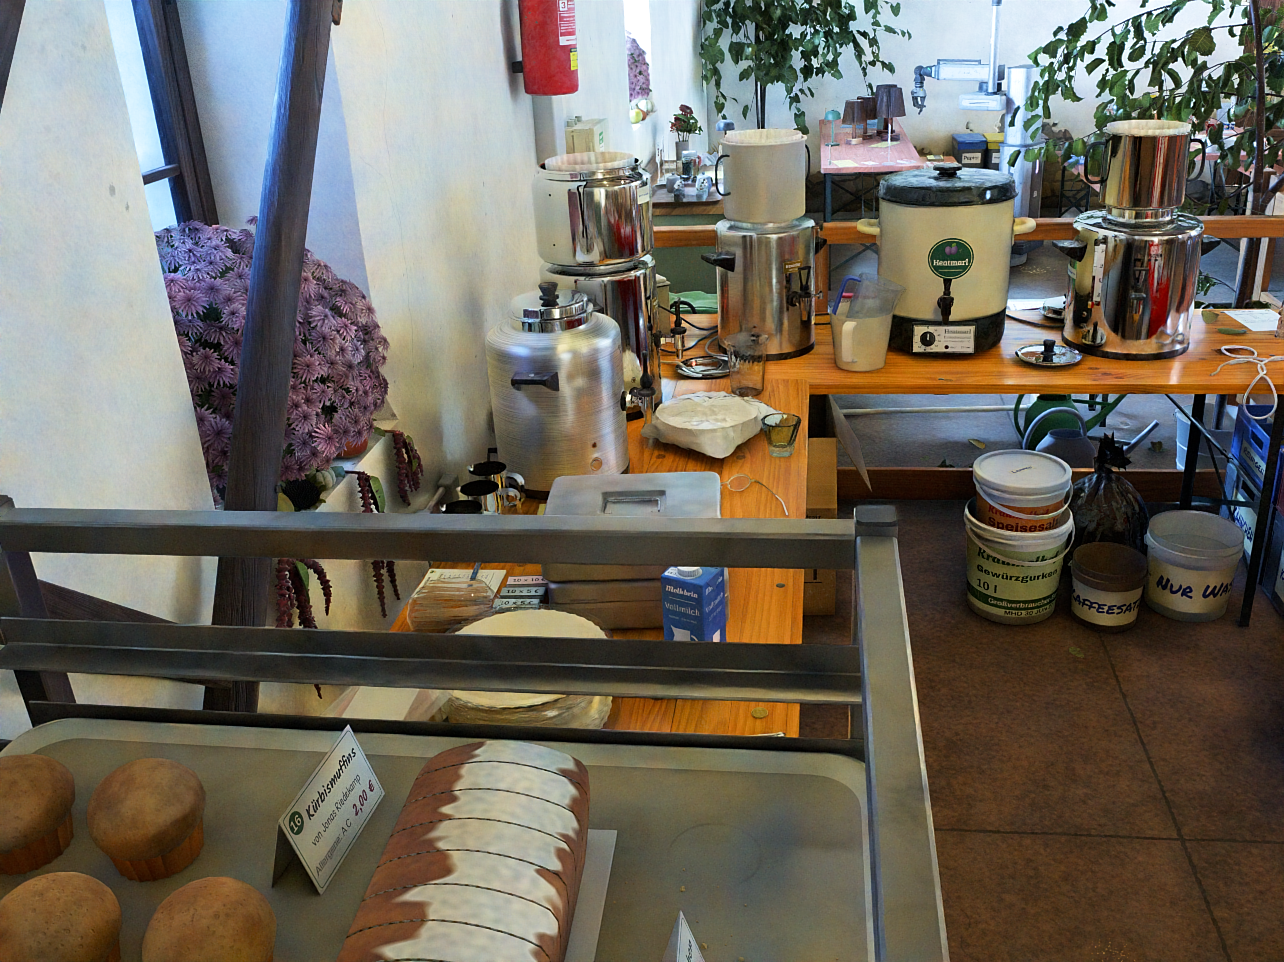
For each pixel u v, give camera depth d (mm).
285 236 1596
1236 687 2909
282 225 1597
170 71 2002
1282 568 3184
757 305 3161
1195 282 3030
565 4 3041
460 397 2735
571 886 577
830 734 2837
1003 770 2670
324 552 719
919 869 415
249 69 2062
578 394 2284
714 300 4727
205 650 763
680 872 643
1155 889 2295
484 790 601
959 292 3082
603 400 2324
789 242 3095
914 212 3038
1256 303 3843
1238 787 2560
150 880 656
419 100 2433
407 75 2358
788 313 3175
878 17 8225
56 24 1260
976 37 8184
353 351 1932
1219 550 3088
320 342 1819
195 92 2075
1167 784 2586
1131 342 3045
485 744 643
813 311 3258
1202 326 3312
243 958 548
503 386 2308
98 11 1357
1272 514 3263
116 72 1402
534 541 694
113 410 1379
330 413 1946
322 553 720
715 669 710
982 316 3126
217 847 681
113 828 633
